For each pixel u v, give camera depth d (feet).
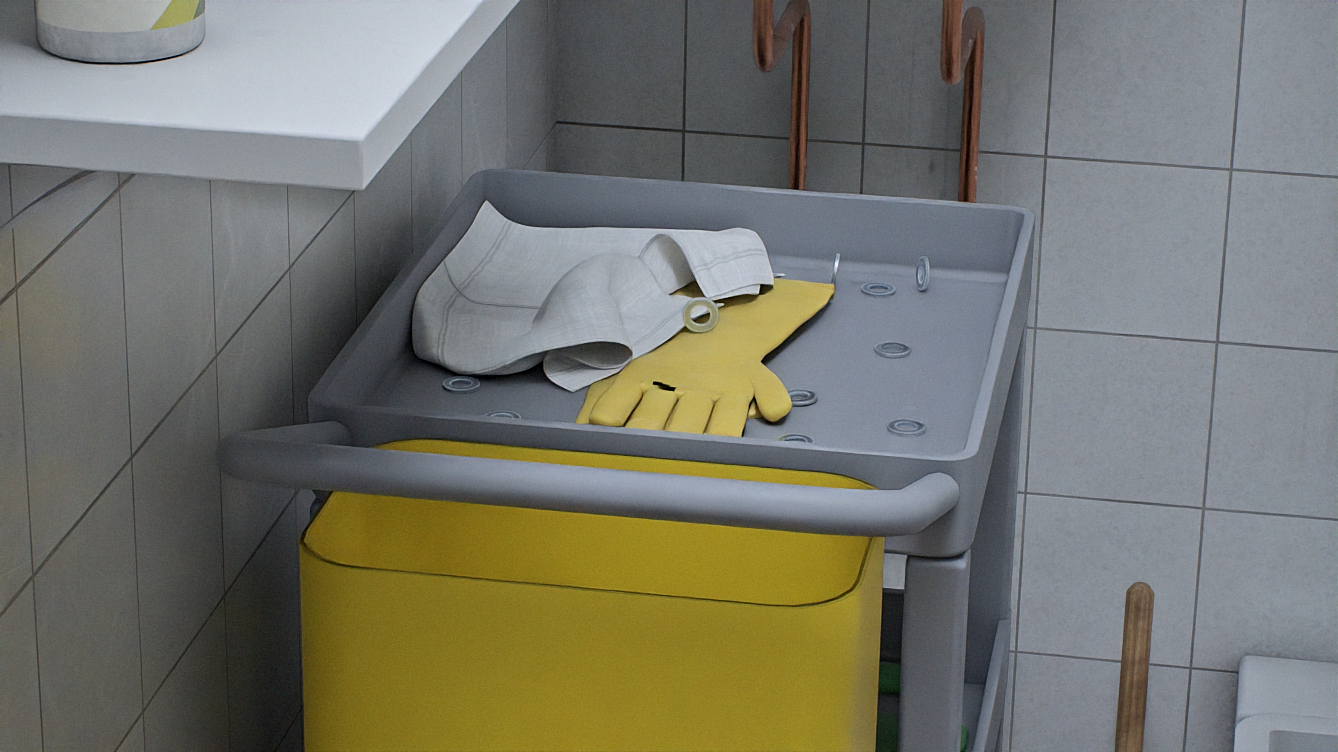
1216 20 8.945
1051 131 9.133
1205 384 9.317
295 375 6.933
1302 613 9.512
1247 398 9.310
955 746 6.674
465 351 7.271
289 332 6.862
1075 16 9.007
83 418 5.655
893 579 9.695
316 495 6.731
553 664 6.018
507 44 8.671
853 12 9.110
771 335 7.387
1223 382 9.306
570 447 6.568
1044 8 9.014
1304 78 8.959
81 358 5.621
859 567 6.457
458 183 8.250
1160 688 9.672
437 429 6.604
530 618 5.993
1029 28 9.041
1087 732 9.763
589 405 7.056
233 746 6.703
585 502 5.728
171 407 6.127
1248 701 9.305
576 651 6.001
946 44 8.230
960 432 7.013
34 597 5.488
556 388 7.200
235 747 6.718
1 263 5.218
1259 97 8.999
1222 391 9.316
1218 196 9.117
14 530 5.371
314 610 6.098
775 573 6.537
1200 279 9.210
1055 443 9.457
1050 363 9.374
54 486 5.540
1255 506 9.421
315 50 4.555
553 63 9.268
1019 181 9.200
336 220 7.152
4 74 4.430
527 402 7.125
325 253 7.087
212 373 6.360
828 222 7.886
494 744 6.098
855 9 9.106
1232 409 9.329
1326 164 9.033
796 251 7.926
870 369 7.330
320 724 6.174
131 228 5.822
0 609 5.337
